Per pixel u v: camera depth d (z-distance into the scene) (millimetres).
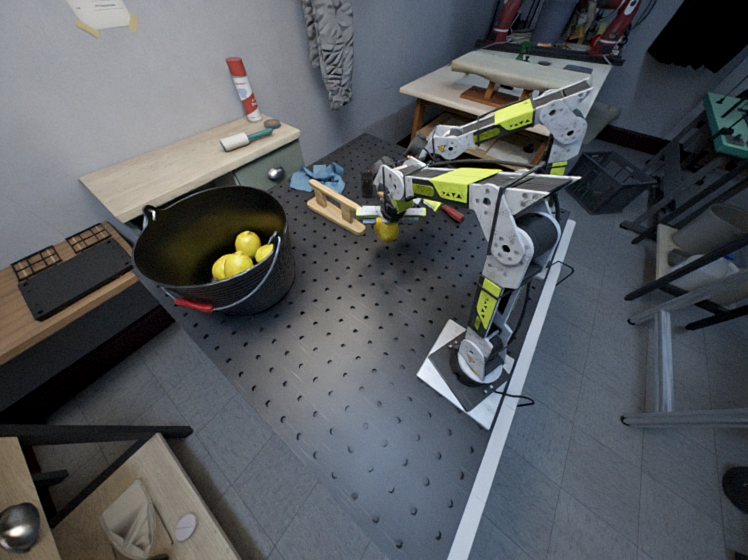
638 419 1133
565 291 1672
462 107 1409
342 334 626
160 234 568
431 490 450
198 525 792
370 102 1881
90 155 853
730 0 1765
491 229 292
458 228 875
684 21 1983
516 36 2493
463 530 422
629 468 1102
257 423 1168
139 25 793
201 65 968
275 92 1257
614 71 2651
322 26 1051
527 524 985
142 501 820
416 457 478
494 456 485
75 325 1078
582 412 1232
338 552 927
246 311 614
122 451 1091
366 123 1971
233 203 660
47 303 728
